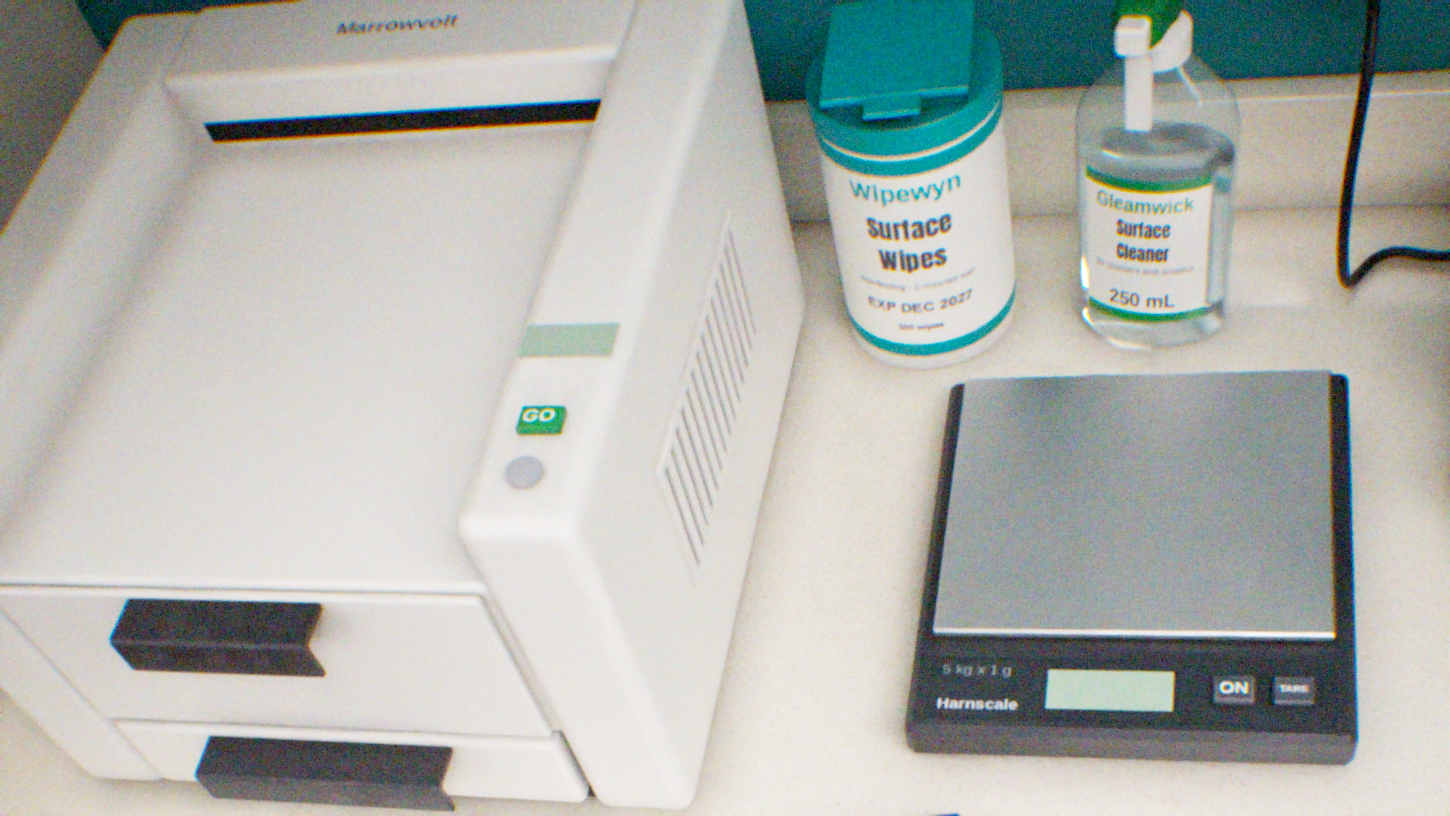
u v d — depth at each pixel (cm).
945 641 86.1
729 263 86.3
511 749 82.9
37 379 81.6
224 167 92.5
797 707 89.4
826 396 101.3
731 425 88.0
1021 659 84.5
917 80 85.1
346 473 77.5
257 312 85.1
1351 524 85.5
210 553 76.5
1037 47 98.1
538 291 75.1
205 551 76.6
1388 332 95.2
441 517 74.8
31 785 97.2
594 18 85.2
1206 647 82.8
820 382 102.0
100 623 79.2
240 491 78.3
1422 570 86.3
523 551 68.4
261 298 85.7
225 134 92.4
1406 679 83.1
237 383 82.5
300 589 74.6
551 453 69.1
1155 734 80.9
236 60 89.7
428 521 74.8
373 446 78.1
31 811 96.2
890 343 99.7
